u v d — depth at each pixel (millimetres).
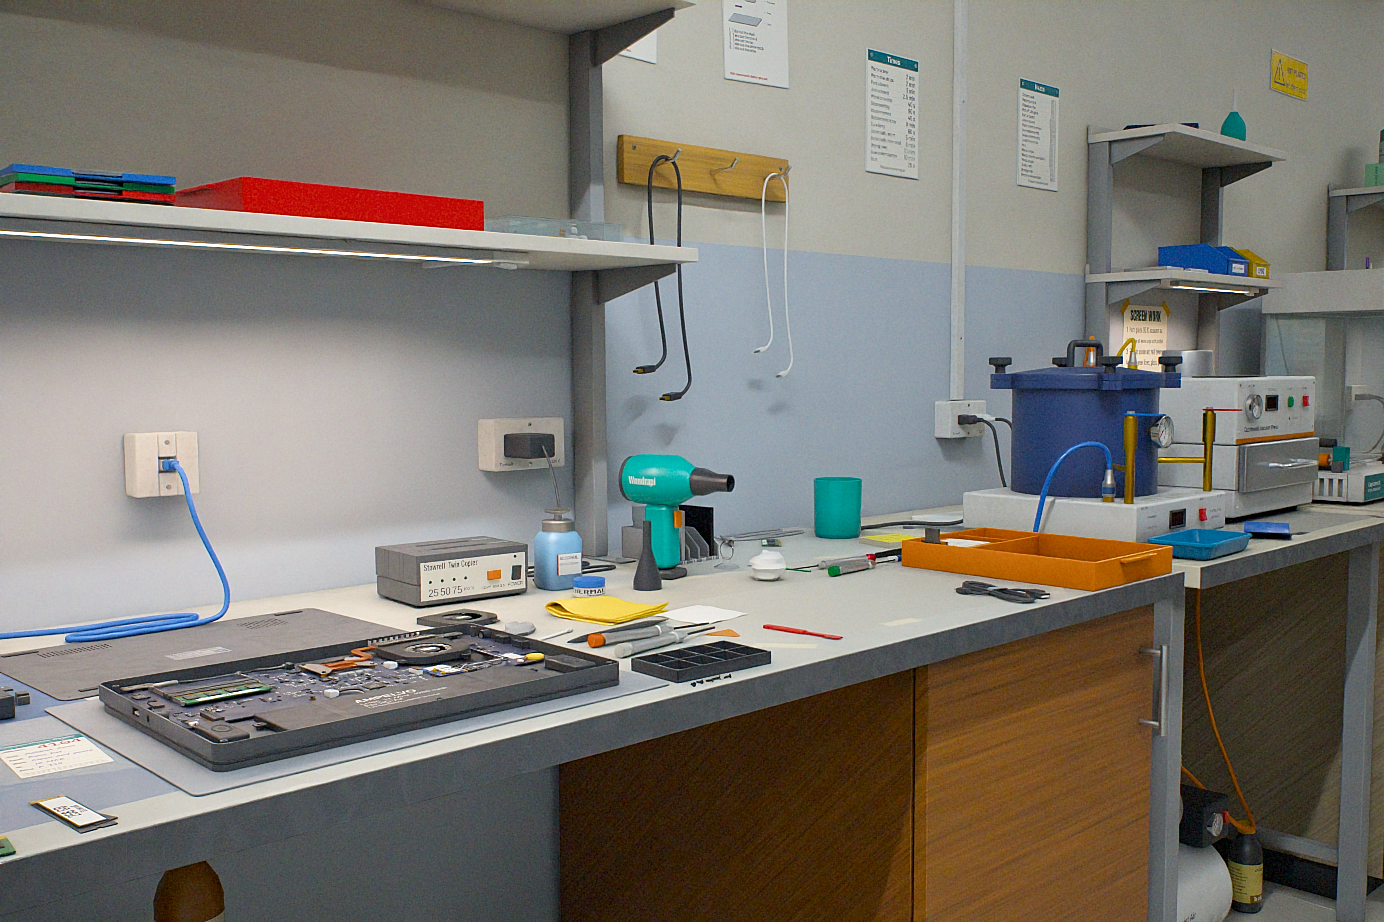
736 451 2122
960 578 1675
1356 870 2393
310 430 1600
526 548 1570
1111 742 1670
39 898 744
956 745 1428
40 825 788
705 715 1111
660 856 1718
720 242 2070
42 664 1212
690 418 2046
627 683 1124
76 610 1421
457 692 1038
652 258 1648
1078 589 1587
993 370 2623
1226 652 2669
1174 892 1865
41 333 1380
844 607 1479
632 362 1956
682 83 1995
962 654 1374
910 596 1547
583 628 1370
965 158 2489
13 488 1370
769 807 1566
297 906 1623
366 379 1649
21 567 1379
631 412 1960
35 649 1277
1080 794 1622
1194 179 3180
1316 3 3628
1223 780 2690
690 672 1139
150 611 1476
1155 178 3044
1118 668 1672
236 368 1530
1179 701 1842
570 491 1888
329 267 1605
